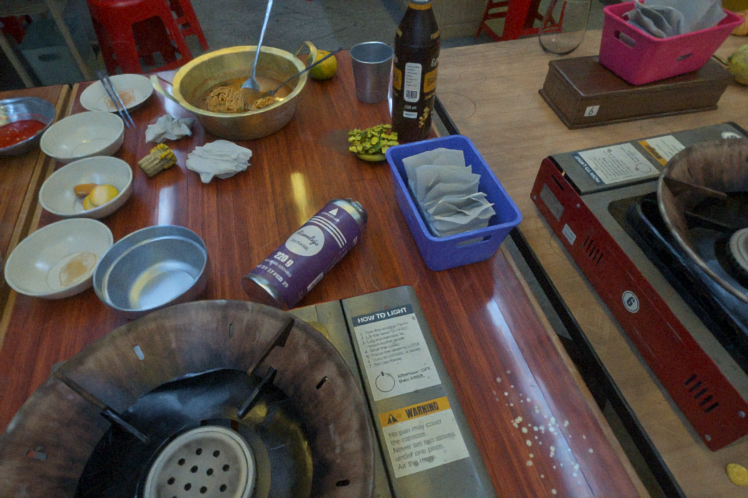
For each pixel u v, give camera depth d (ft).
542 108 2.686
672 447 1.463
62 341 1.778
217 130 2.520
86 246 2.040
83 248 2.039
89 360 1.233
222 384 1.391
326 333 1.470
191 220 2.194
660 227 1.699
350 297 1.567
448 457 1.219
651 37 2.205
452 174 1.928
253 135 2.547
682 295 1.486
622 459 1.502
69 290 1.783
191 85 2.668
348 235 1.914
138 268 1.937
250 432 1.512
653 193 1.711
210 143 2.389
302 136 2.620
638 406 1.548
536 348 1.759
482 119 2.615
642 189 1.816
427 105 2.399
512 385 1.664
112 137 2.551
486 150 2.434
